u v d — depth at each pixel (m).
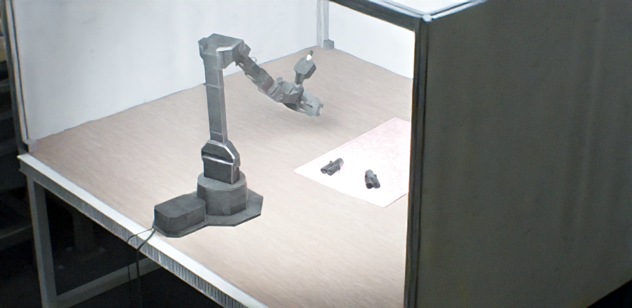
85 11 3.418
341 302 2.708
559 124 2.423
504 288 2.491
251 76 3.072
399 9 2.094
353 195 3.144
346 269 2.831
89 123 3.542
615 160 2.629
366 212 3.072
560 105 2.402
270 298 2.722
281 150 3.385
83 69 3.482
